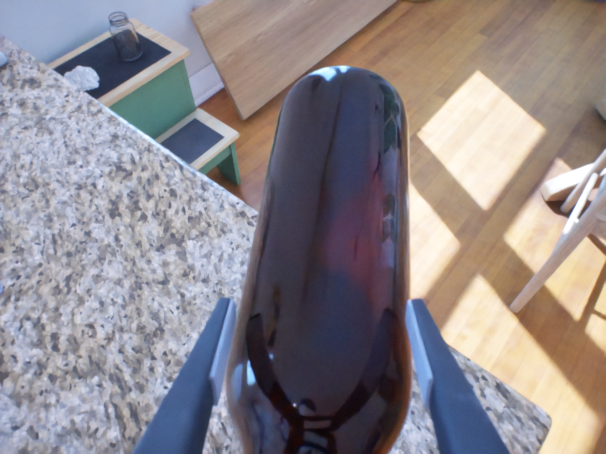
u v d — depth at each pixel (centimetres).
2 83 52.9
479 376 34.2
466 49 204.1
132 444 31.6
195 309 37.2
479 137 173.5
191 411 10.6
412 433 32.0
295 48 182.8
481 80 192.2
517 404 33.1
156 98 131.2
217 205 43.1
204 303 37.5
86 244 40.7
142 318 36.8
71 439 31.8
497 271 141.3
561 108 182.6
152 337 35.9
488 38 208.7
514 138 173.3
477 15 219.0
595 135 174.2
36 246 40.6
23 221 42.1
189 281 38.6
